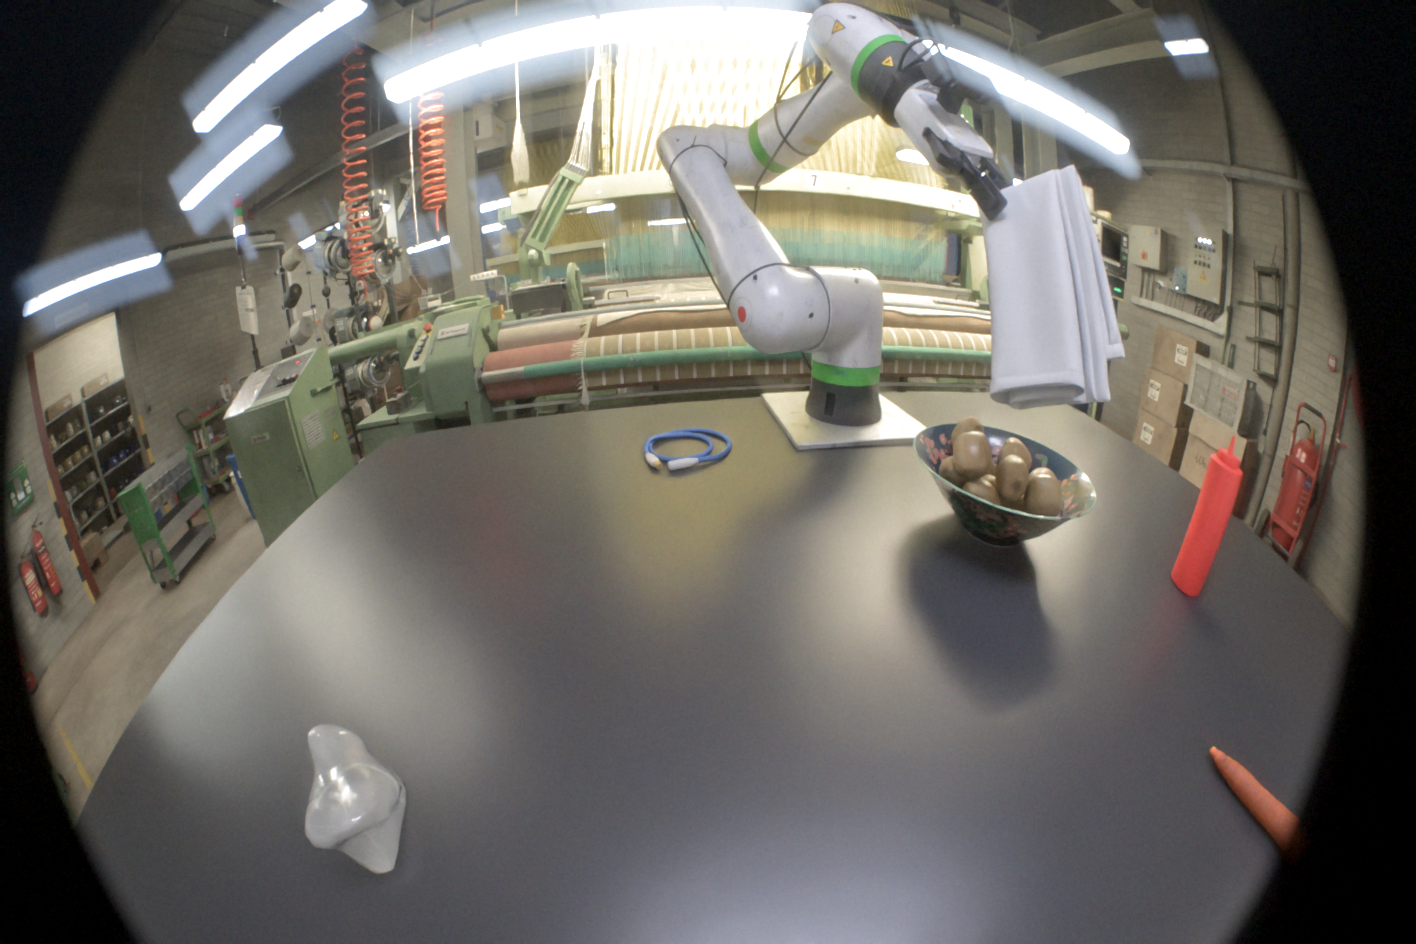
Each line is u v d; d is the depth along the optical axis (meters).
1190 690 0.196
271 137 1.382
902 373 1.550
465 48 1.071
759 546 0.487
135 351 1.788
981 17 1.631
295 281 4.372
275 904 0.129
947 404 0.892
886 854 0.198
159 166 1.436
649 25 1.116
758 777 0.259
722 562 0.467
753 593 0.421
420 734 0.283
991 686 0.286
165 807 0.132
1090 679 0.258
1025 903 0.141
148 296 1.839
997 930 0.135
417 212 7.567
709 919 0.181
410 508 0.612
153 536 1.481
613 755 0.279
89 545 1.538
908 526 0.496
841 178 1.705
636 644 0.373
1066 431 0.743
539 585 0.447
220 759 0.204
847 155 1.706
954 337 1.501
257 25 1.617
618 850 0.219
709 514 0.552
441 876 0.190
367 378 2.162
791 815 0.233
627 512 0.568
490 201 4.160
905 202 1.737
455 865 0.199
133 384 1.818
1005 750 0.235
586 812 0.241
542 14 1.076
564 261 5.849
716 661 0.351
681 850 0.219
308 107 3.640
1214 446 1.630
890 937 0.154
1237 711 0.144
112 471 2.840
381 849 0.195
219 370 3.147
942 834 0.199
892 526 0.499
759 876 0.201
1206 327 1.743
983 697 0.279
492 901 0.183
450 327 1.463
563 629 0.391
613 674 0.344
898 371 1.520
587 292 2.645
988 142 2.552
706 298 1.753
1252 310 1.168
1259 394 1.250
